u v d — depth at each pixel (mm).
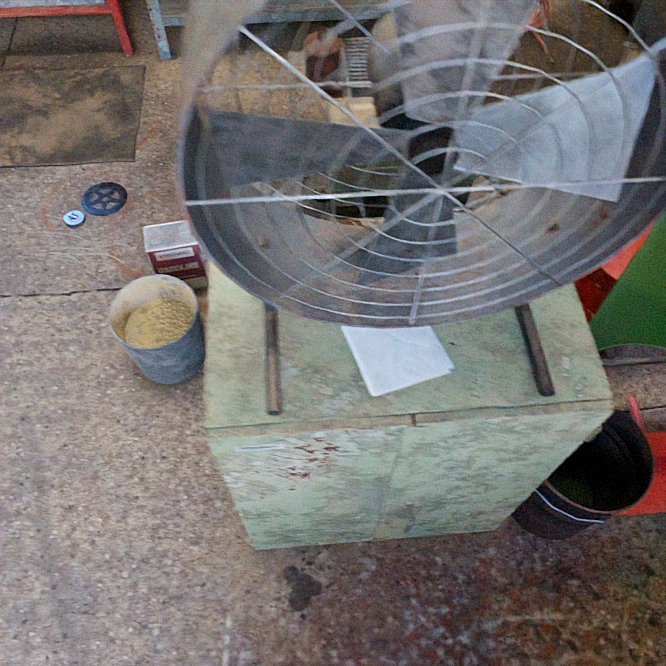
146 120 2636
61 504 1795
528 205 971
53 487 1821
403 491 1294
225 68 2821
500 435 1052
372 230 1042
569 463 1868
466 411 988
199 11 627
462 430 1017
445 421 979
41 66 2810
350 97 1212
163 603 1663
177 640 1618
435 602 1674
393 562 1726
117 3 2652
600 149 762
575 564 1730
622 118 739
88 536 1750
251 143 707
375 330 1055
